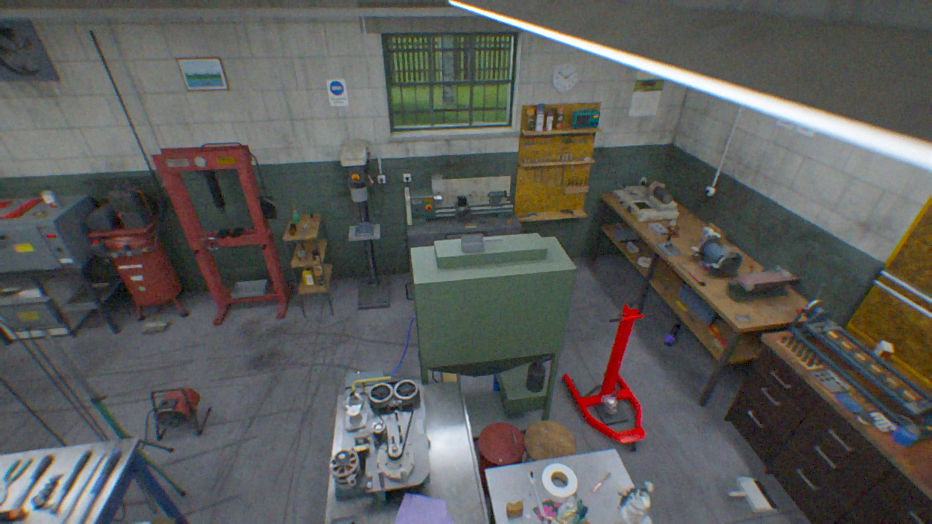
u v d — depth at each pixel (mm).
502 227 4096
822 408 2428
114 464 2024
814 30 199
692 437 3123
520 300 2321
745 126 3531
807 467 2557
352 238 3902
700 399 3346
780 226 3288
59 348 2121
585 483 1962
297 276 4645
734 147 3665
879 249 2616
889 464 2109
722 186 3844
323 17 3368
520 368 3071
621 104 4165
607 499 1902
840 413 2292
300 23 3365
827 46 185
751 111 3459
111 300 4406
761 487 2814
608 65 3937
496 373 2913
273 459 2960
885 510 2142
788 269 3102
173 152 3484
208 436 3106
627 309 2797
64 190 3766
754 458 2989
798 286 3181
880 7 179
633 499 1750
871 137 172
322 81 3620
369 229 4019
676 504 2722
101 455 2047
